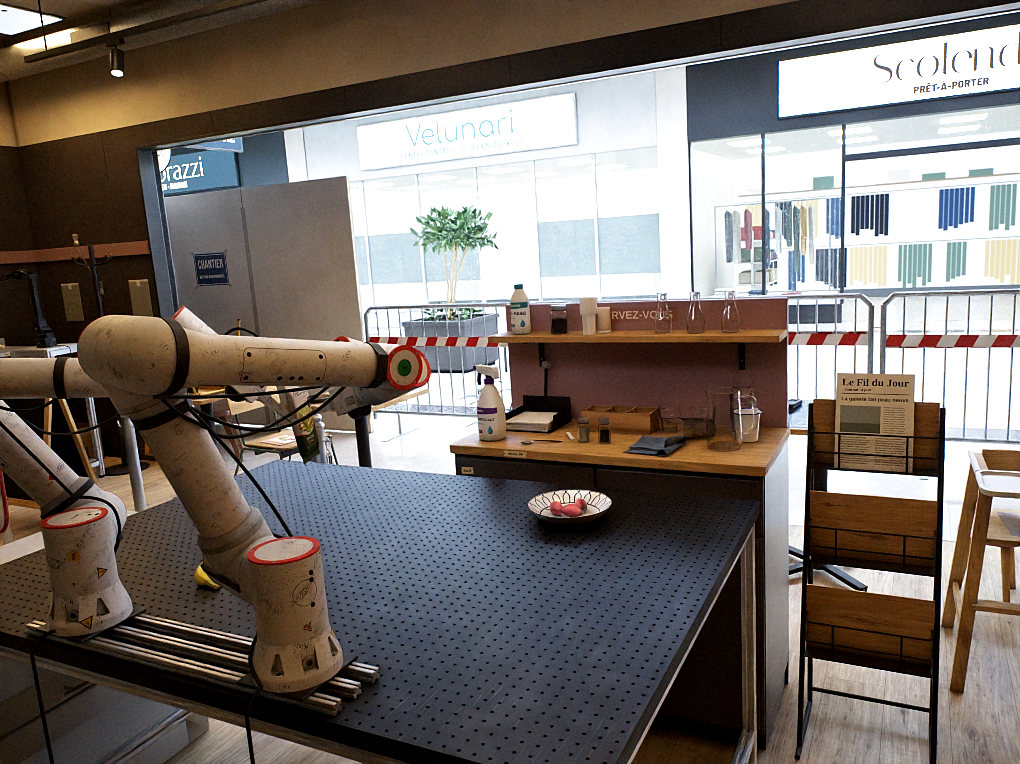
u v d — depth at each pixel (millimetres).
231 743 2615
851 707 2591
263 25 5161
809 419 2432
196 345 1136
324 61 5000
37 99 6298
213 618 1600
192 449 1273
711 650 2350
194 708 1384
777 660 2506
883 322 4927
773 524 2363
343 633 1501
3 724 2063
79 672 1530
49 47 5556
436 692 1282
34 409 1545
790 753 2385
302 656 1273
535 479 2514
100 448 6034
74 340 6658
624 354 2768
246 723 1227
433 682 1312
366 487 2424
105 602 1532
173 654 1463
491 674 1325
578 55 4257
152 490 5624
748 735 2141
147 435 1251
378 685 1313
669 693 2441
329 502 2301
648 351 2726
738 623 2296
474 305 6231
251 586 1277
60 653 1523
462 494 2294
